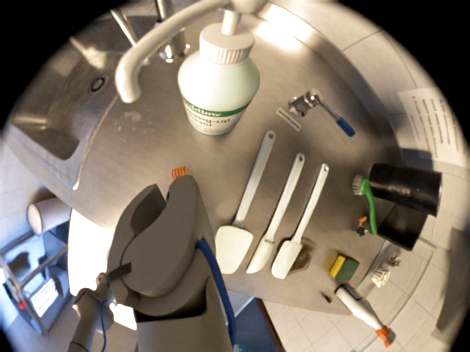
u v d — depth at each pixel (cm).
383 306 40.1
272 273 28.8
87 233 25.6
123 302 5.9
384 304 40.1
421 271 27.4
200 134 18.4
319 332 64.8
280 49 13.0
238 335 183.8
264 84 16.4
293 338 77.2
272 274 29.6
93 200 18.2
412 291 28.6
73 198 16.8
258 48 12.8
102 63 14.3
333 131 20.8
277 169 22.1
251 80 7.9
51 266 69.9
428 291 20.0
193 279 7.9
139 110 15.0
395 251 44.5
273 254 27.8
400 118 12.2
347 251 32.7
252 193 22.0
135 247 8.0
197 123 14.7
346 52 8.4
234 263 25.1
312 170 23.1
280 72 15.5
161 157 18.6
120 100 13.3
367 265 38.9
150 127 16.5
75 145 21.4
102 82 18.7
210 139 19.0
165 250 7.7
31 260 49.5
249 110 18.0
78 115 20.8
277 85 16.6
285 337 82.9
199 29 9.3
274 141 20.4
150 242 8.1
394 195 19.3
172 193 11.0
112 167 17.3
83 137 13.5
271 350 232.7
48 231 66.8
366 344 36.7
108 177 17.6
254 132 19.5
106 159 16.5
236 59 5.3
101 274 29.1
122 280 6.8
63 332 56.3
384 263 44.0
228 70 6.5
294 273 30.9
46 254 71.7
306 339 69.0
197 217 9.8
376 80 9.6
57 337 46.0
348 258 29.9
